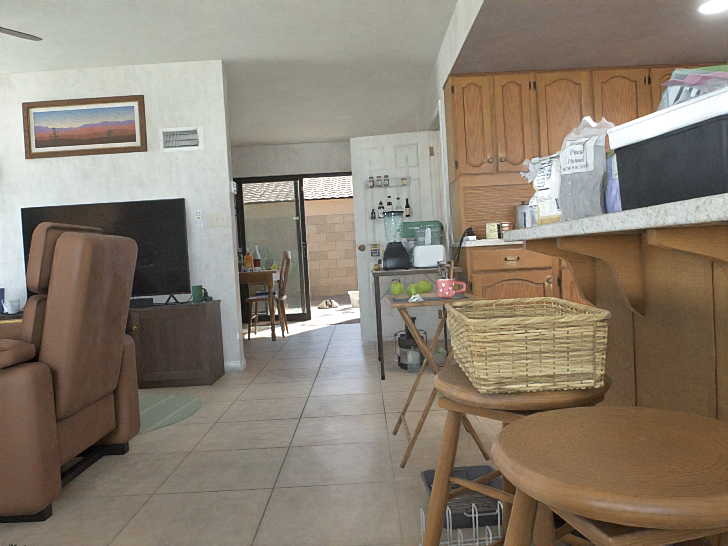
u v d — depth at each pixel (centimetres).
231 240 437.0
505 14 305.0
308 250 1276.3
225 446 260.6
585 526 57.8
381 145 539.1
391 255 380.6
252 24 371.4
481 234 399.4
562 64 395.4
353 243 1276.7
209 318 398.8
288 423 292.2
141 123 430.6
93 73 431.9
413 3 353.8
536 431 73.9
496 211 398.8
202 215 436.2
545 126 403.8
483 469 202.8
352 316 792.8
